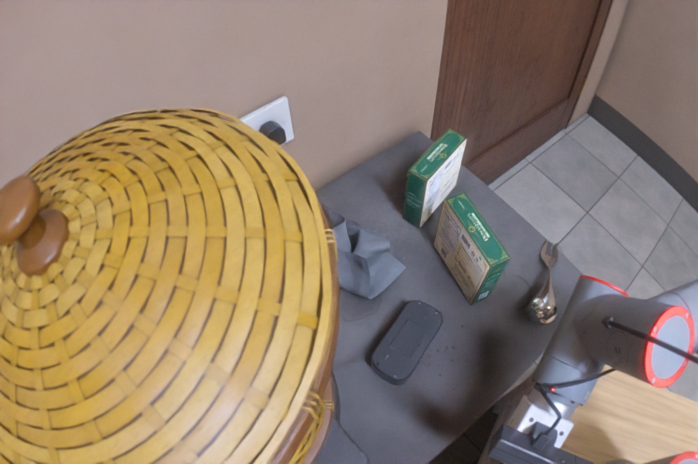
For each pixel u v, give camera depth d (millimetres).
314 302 230
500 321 672
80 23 316
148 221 217
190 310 199
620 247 1350
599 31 1202
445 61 795
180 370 187
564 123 1608
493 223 773
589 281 440
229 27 457
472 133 1132
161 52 418
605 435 593
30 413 160
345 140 779
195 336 196
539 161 1558
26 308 176
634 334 301
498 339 656
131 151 249
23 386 165
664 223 1407
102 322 181
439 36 727
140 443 170
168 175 240
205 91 505
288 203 256
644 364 305
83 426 164
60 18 293
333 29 568
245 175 254
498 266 591
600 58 1384
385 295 700
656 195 1484
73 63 343
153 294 195
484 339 657
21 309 177
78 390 168
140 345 185
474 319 675
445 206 645
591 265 1314
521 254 738
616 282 1277
